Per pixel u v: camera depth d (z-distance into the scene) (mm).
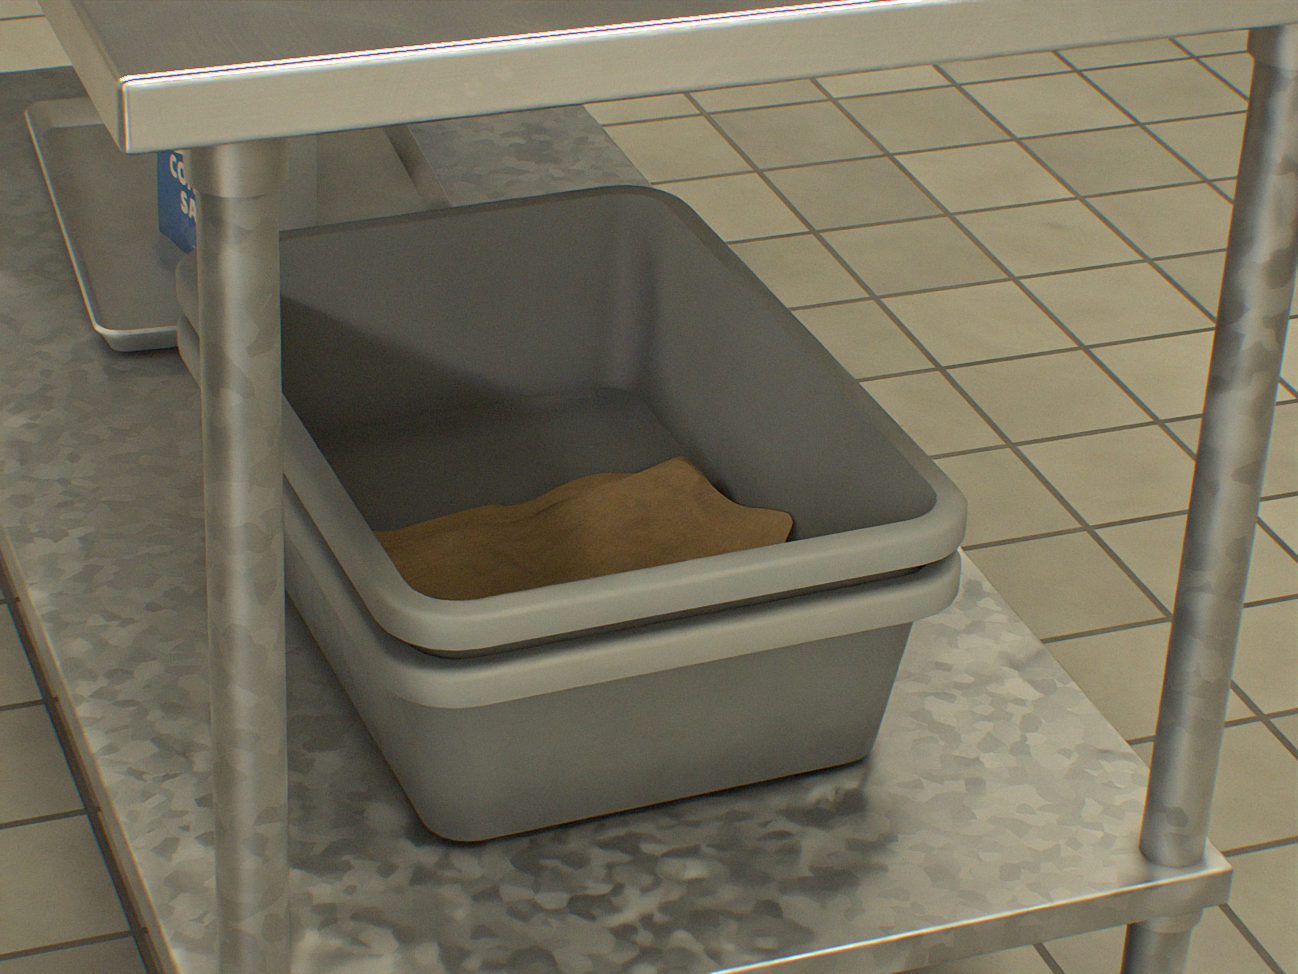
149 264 2733
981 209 3482
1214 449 1929
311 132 1560
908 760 2166
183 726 2164
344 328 2381
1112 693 2694
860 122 3663
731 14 1614
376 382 2407
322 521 2032
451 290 2404
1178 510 2955
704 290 2362
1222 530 1951
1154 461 3030
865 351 3193
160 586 2311
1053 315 3276
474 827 2049
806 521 2232
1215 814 2554
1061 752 2181
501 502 2341
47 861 2440
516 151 2965
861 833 2094
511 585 2219
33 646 2687
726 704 2068
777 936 1999
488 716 1993
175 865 2035
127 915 2389
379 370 2405
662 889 2035
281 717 1779
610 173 2933
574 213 2420
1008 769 2162
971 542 2892
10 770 2537
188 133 1537
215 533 1711
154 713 2176
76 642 2245
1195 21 1710
